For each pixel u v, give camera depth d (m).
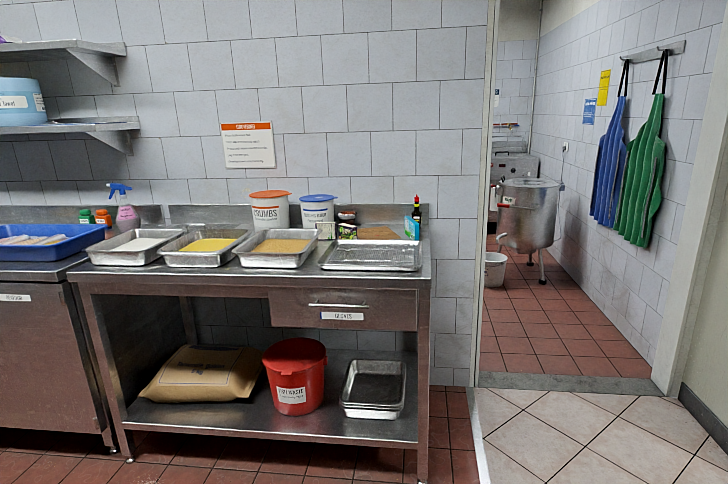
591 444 1.845
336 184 2.007
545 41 4.472
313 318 1.461
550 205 3.365
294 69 1.871
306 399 1.735
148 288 1.535
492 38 1.739
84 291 1.575
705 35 1.940
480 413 2.055
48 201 2.231
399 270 1.404
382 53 1.806
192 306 2.318
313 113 1.919
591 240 3.219
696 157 1.903
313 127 1.939
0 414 1.793
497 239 3.480
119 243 1.724
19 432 2.031
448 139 1.880
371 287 1.384
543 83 4.531
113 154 2.104
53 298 1.572
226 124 1.978
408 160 1.930
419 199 1.978
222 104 1.959
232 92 1.936
